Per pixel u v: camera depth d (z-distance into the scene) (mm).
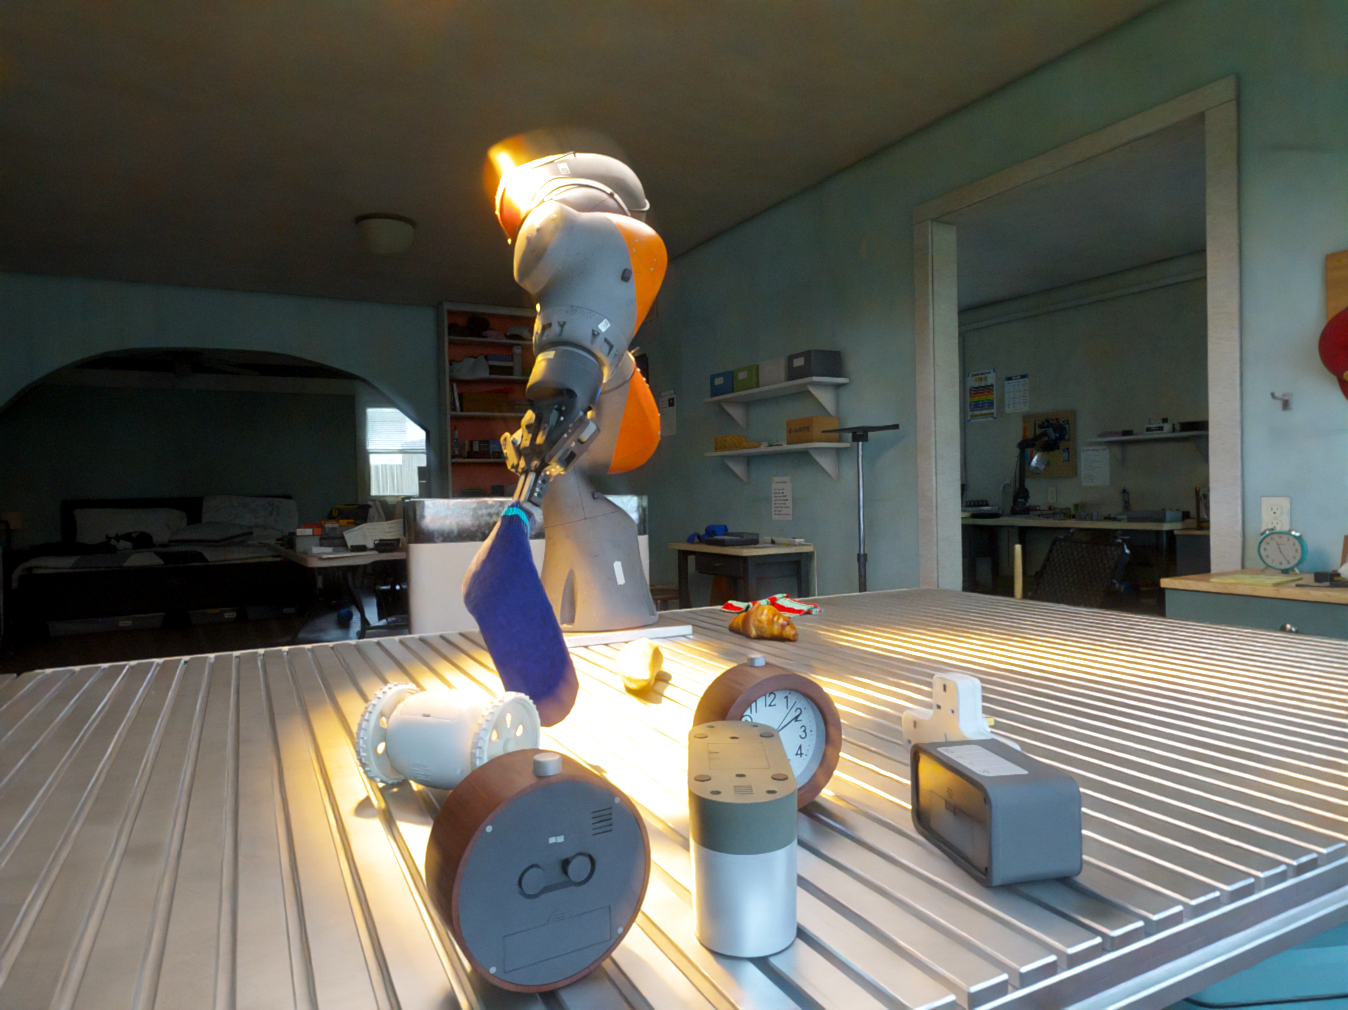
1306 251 2220
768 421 4373
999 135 3062
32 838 654
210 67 2783
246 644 5931
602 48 2719
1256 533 2344
